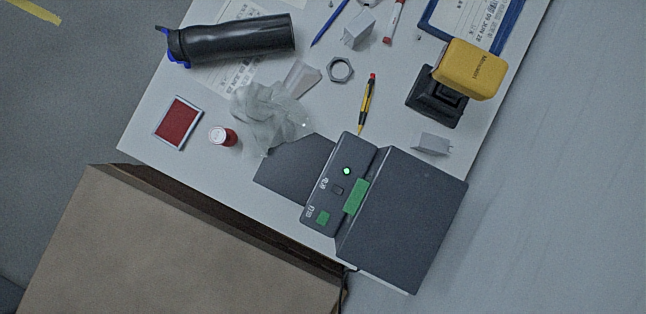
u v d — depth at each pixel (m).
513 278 0.379
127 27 1.430
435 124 0.613
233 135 0.594
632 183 0.292
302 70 0.570
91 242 0.954
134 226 0.955
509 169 0.497
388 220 0.455
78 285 0.949
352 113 0.613
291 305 0.947
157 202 0.958
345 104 0.614
